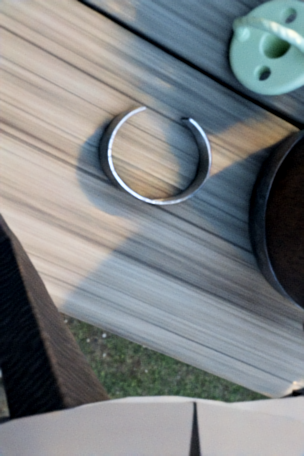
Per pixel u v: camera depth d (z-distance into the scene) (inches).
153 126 22.00
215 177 22.83
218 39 22.52
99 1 21.15
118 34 21.42
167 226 22.39
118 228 21.85
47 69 20.77
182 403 2.90
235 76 22.37
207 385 76.62
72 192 21.28
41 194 20.97
